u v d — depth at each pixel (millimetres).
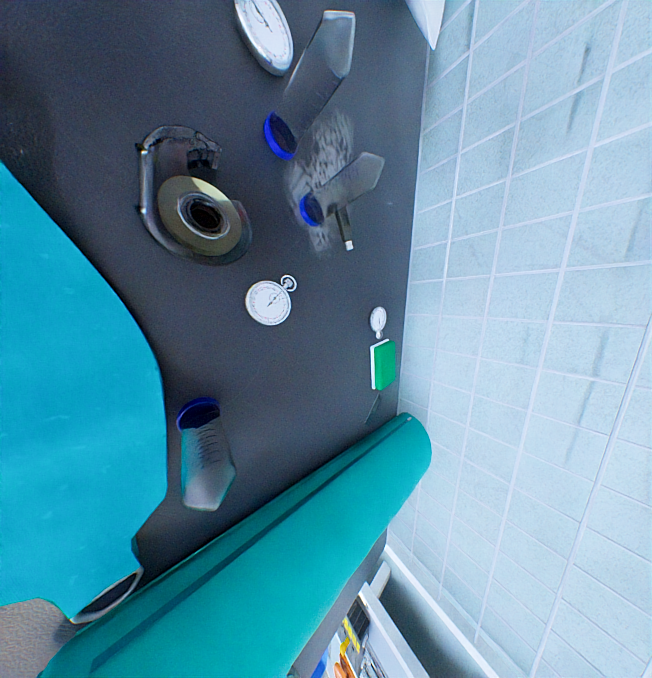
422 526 664
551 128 350
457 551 577
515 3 366
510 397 439
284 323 231
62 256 111
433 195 517
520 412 428
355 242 300
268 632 170
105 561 143
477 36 413
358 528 267
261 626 169
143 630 141
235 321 190
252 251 192
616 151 302
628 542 335
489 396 470
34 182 105
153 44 127
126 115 124
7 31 94
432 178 514
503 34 383
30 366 108
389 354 380
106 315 126
